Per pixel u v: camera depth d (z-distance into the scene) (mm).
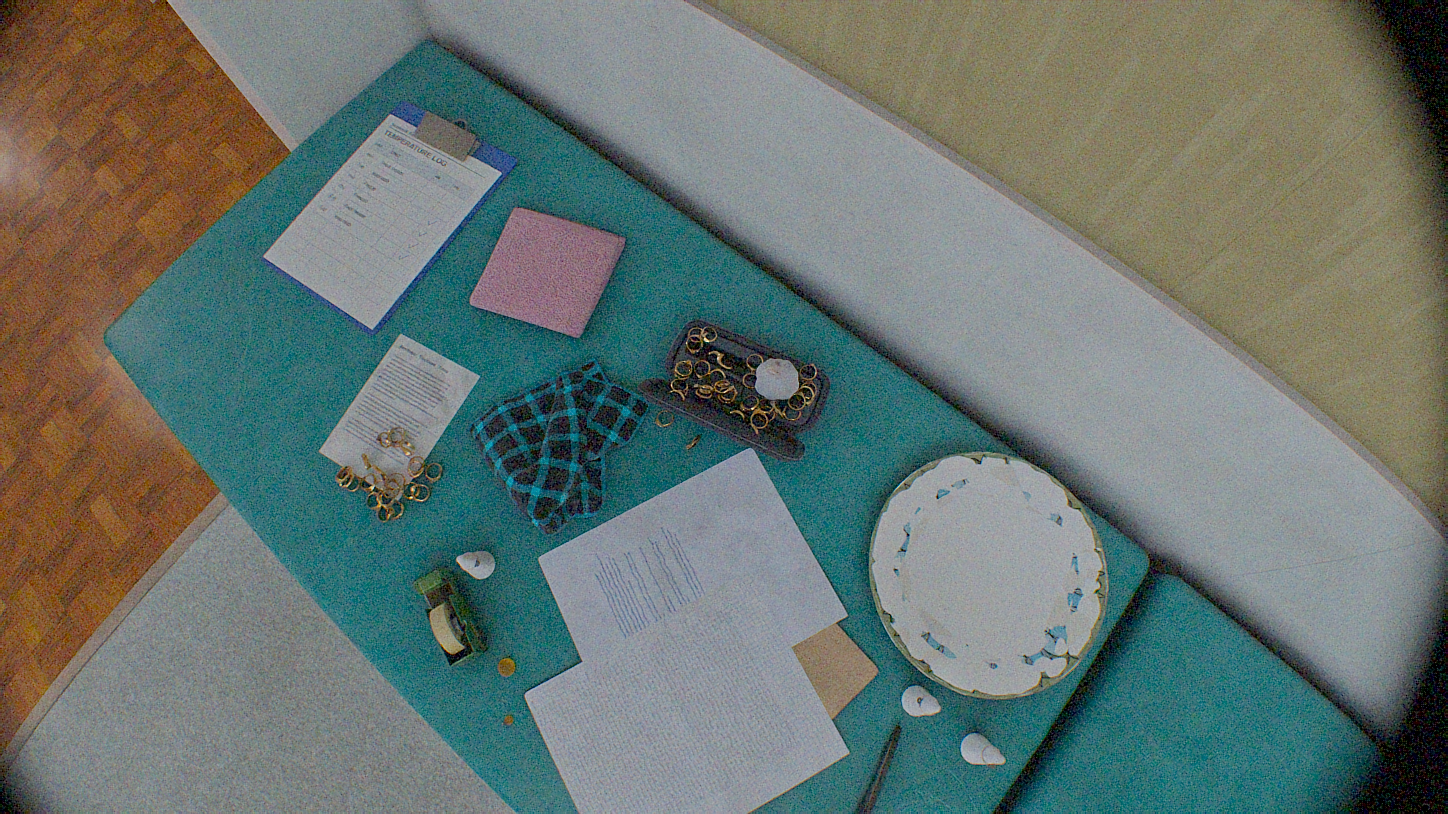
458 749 718
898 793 685
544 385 839
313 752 1361
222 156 1878
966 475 775
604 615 752
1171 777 672
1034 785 691
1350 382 445
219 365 870
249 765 1353
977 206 588
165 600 1471
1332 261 394
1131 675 711
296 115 1017
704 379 821
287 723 1381
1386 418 439
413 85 1011
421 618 759
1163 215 469
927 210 638
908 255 713
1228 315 490
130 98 1982
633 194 932
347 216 931
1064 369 675
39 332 1717
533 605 760
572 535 783
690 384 807
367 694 1399
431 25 1093
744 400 794
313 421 839
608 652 736
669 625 743
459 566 777
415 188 941
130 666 1423
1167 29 368
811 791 689
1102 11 388
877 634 738
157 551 1509
